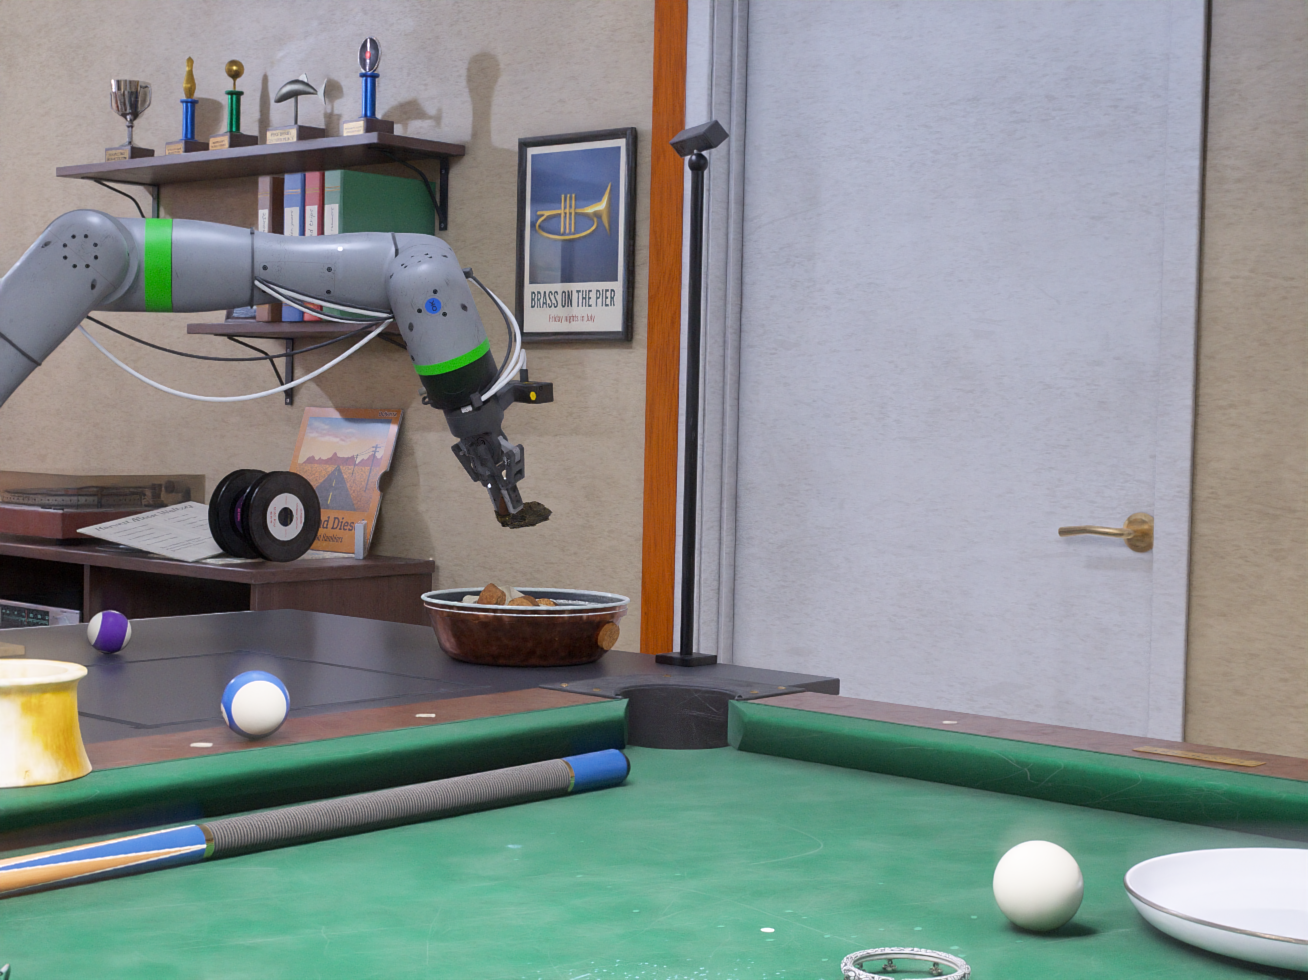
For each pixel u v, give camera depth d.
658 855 1.491
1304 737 2.976
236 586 4.434
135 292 2.641
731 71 3.730
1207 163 3.064
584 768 1.718
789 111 3.686
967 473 3.447
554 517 3.975
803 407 3.674
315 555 4.100
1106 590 3.277
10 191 5.245
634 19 3.821
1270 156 2.999
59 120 5.092
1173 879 1.385
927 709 1.967
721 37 3.705
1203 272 3.071
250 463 4.603
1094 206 3.282
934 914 1.333
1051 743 1.778
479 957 1.203
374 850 1.486
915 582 3.519
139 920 1.271
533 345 4.007
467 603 2.615
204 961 1.181
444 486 4.181
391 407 4.286
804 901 1.360
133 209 4.889
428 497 4.214
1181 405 3.082
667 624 3.763
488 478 2.753
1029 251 3.362
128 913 1.288
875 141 3.562
